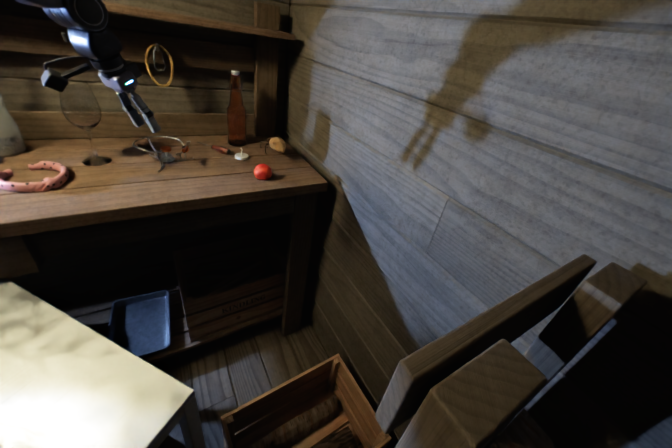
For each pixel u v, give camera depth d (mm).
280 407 1074
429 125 657
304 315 1530
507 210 535
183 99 1126
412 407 244
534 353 378
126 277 1382
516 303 286
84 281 1290
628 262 402
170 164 933
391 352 920
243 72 1187
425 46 633
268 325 1446
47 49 841
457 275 655
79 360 552
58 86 455
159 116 1070
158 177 854
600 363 449
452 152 616
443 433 186
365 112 846
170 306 1306
